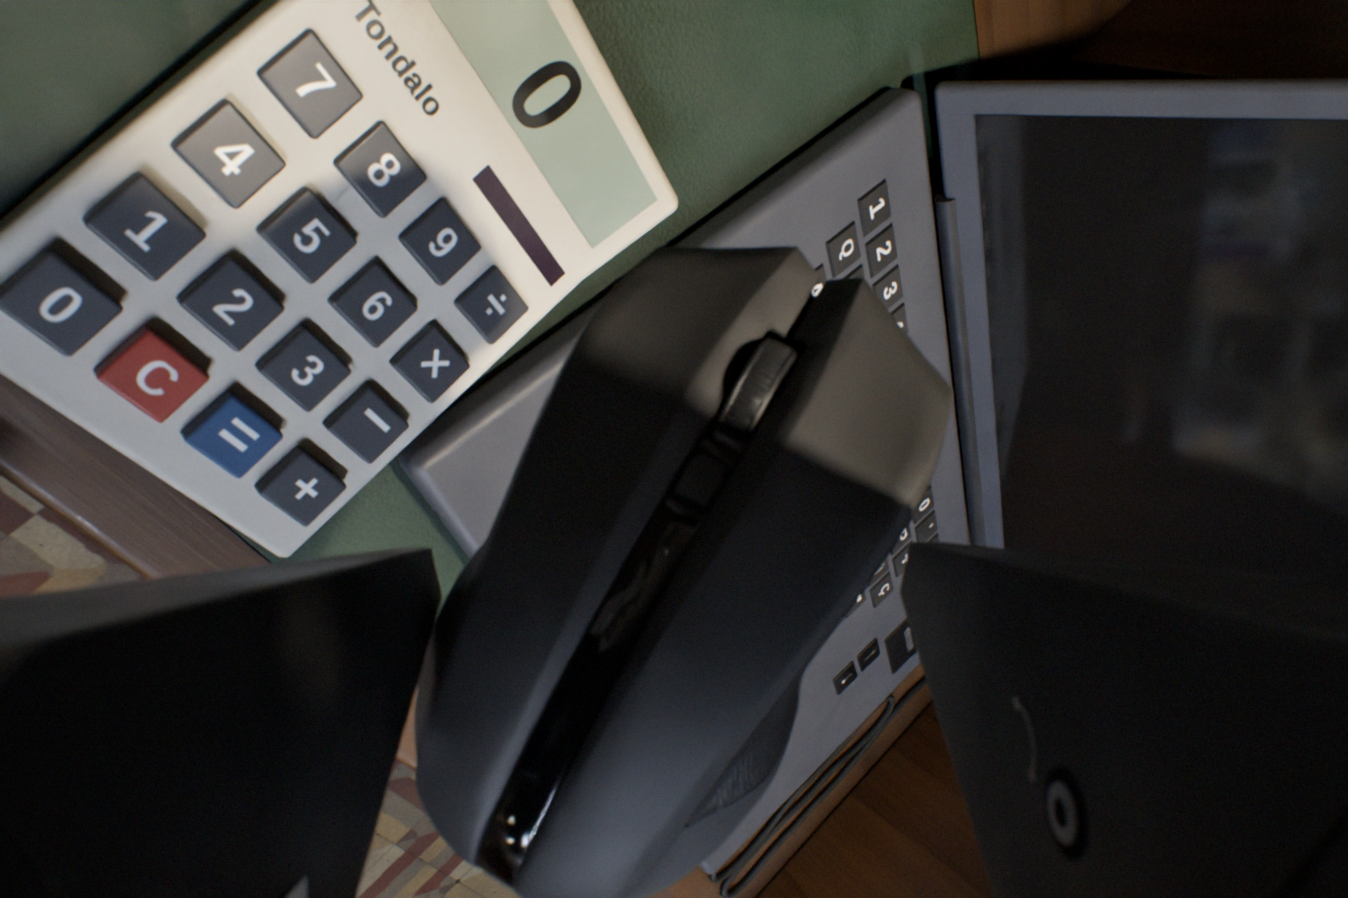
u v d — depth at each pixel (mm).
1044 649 87
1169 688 66
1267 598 64
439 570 297
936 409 132
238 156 194
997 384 398
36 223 180
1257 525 368
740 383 127
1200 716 62
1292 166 264
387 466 269
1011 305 362
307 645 90
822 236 317
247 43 188
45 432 209
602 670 115
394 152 214
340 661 99
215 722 71
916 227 347
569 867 117
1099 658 76
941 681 121
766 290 135
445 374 248
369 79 205
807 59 302
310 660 90
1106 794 75
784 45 294
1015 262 346
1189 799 63
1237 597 65
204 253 201
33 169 187
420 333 240
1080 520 429
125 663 60
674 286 137
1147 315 328
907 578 138
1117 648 73
